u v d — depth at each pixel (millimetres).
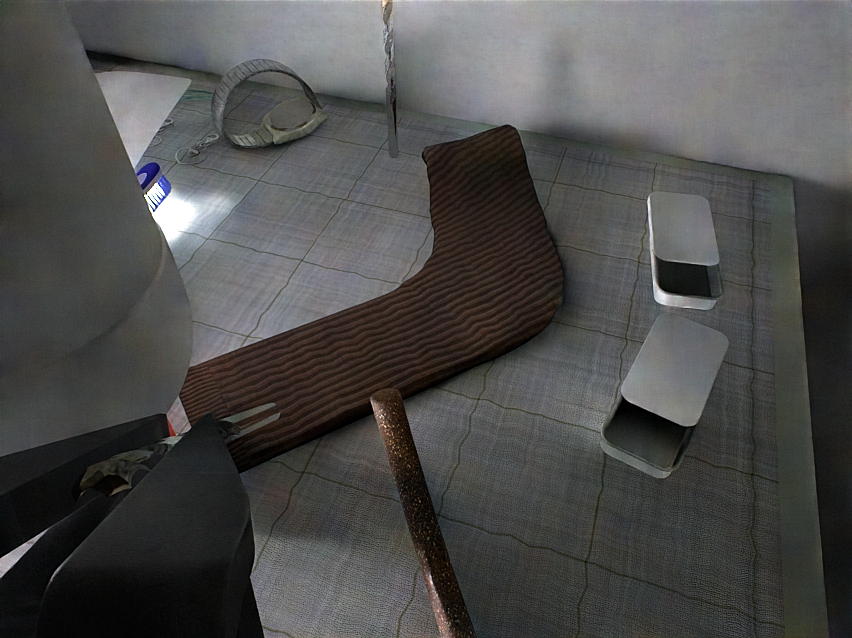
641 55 380
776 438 270
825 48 348
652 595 226
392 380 283
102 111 154
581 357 298
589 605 223
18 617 105
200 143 417
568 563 233
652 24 366
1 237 135
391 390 263
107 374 173
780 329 313
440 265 334
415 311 312
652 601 225
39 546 115
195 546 76
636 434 269
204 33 467
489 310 312
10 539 96
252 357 291
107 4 476
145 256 175
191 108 446
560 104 417
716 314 317
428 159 373
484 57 411
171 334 192
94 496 117
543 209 373
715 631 218
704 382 274
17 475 101
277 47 455
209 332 307
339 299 323
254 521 243
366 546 237
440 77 431
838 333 476
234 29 456
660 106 398
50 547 115
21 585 109
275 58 462
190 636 67
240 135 424
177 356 198
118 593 69
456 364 289
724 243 354
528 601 224
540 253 340
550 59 399
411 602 223
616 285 331
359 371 286
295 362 289
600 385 287
